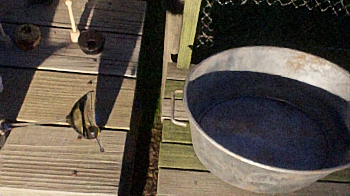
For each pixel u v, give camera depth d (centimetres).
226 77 103.8
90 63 75.5
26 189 57.7
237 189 97.2
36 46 77.1
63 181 59.1
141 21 85.3
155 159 155.5
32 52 75.9
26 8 84.4
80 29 82.1
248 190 95.4
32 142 62.9
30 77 71.8
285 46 203.5
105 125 66.4
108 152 63.0
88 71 74.1
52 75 72.6
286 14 215.5
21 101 68.1
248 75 105.9
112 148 63.6
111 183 59.5
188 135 106.4
